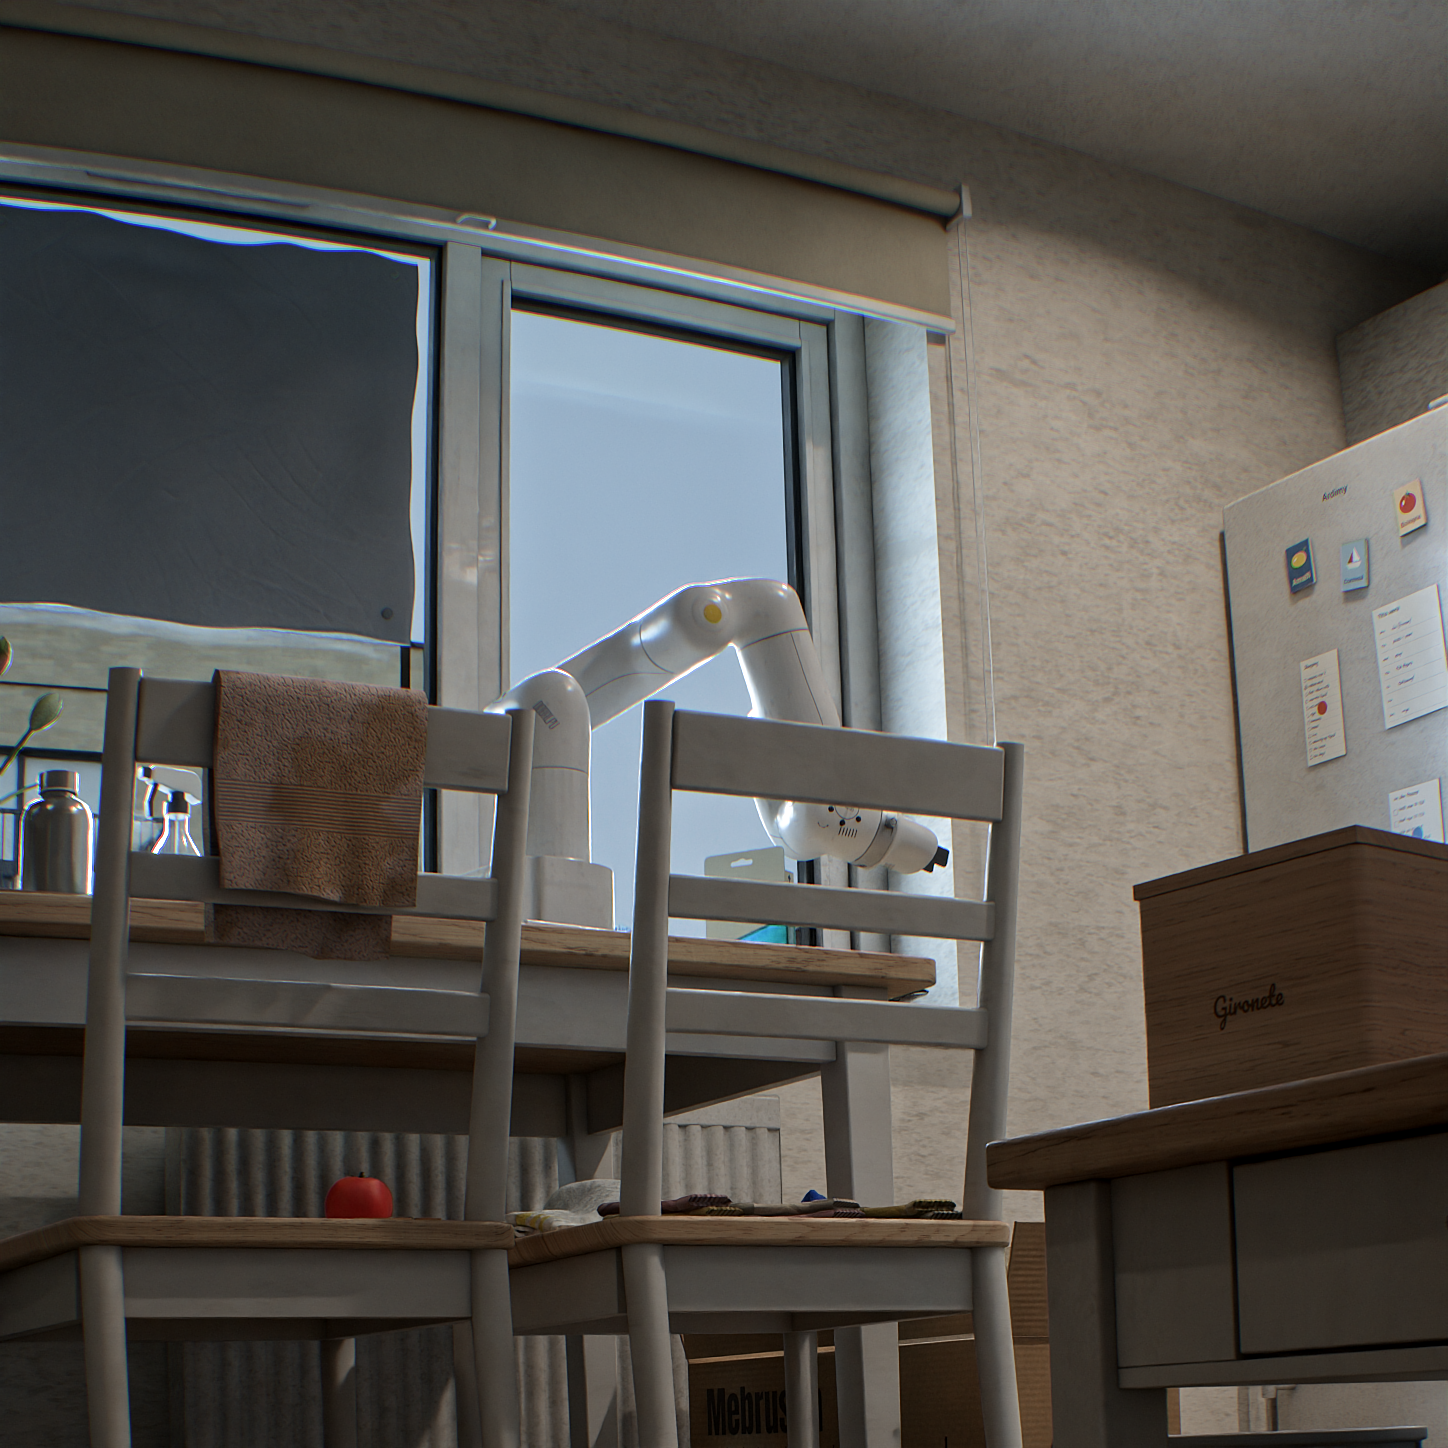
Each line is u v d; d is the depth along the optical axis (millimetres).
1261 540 3752
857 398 3719
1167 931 1181
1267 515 3737
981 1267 2086
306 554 3244
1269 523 3734
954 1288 2082
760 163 3399
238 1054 2684
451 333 3358
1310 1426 3699
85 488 3083
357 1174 2945
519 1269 2147
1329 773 3639
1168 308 3852
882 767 1999
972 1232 2074
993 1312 2080
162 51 2939
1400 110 3599
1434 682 3434
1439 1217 991
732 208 3397
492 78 3219
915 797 2016
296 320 3239
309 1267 1868
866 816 2519
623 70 3333
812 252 3466
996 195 3680
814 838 2517
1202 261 3903
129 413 3105
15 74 2830
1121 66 3492
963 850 3558
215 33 2939
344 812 1826
